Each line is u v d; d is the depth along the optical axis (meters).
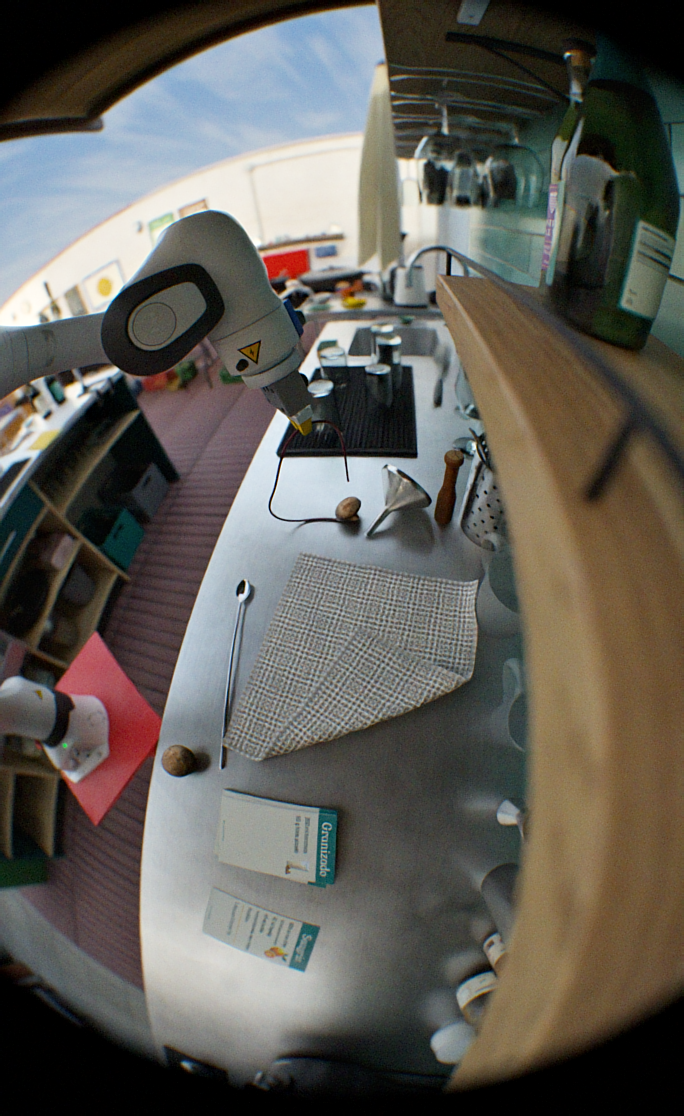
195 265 0.182
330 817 0.282
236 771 0.326
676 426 0.093
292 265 3.063
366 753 0.337
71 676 0.532
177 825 0.272
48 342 0.187
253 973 0.125
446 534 0.515
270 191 2.225
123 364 0.198
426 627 0.426
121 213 2.040
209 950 0.143
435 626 0.425
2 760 0.558
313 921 0.196
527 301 0.090
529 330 0.149
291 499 0.587
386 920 0.195
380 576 0.476
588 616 0.055
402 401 0.738
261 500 0.593
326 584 0.477
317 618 0.446
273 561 0.511
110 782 0.398
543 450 0.084
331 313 1.256
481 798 0.286
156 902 0.184
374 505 0.562
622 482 0.075
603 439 0.087
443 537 0.512
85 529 1.628
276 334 0.268
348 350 0.981
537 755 0.062
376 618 0.440
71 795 0.829
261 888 0.225
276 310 0.257
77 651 1.200
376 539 0.520
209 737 0.352
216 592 0.484
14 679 0.308
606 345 0.145
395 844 0.263
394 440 0.659
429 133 0.307
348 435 0.681
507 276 0.558
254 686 0.393
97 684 0.526
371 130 0.730
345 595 0.464
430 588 0.459
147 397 3.052
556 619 0.067
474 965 0.125
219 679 0.401
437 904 0.204
